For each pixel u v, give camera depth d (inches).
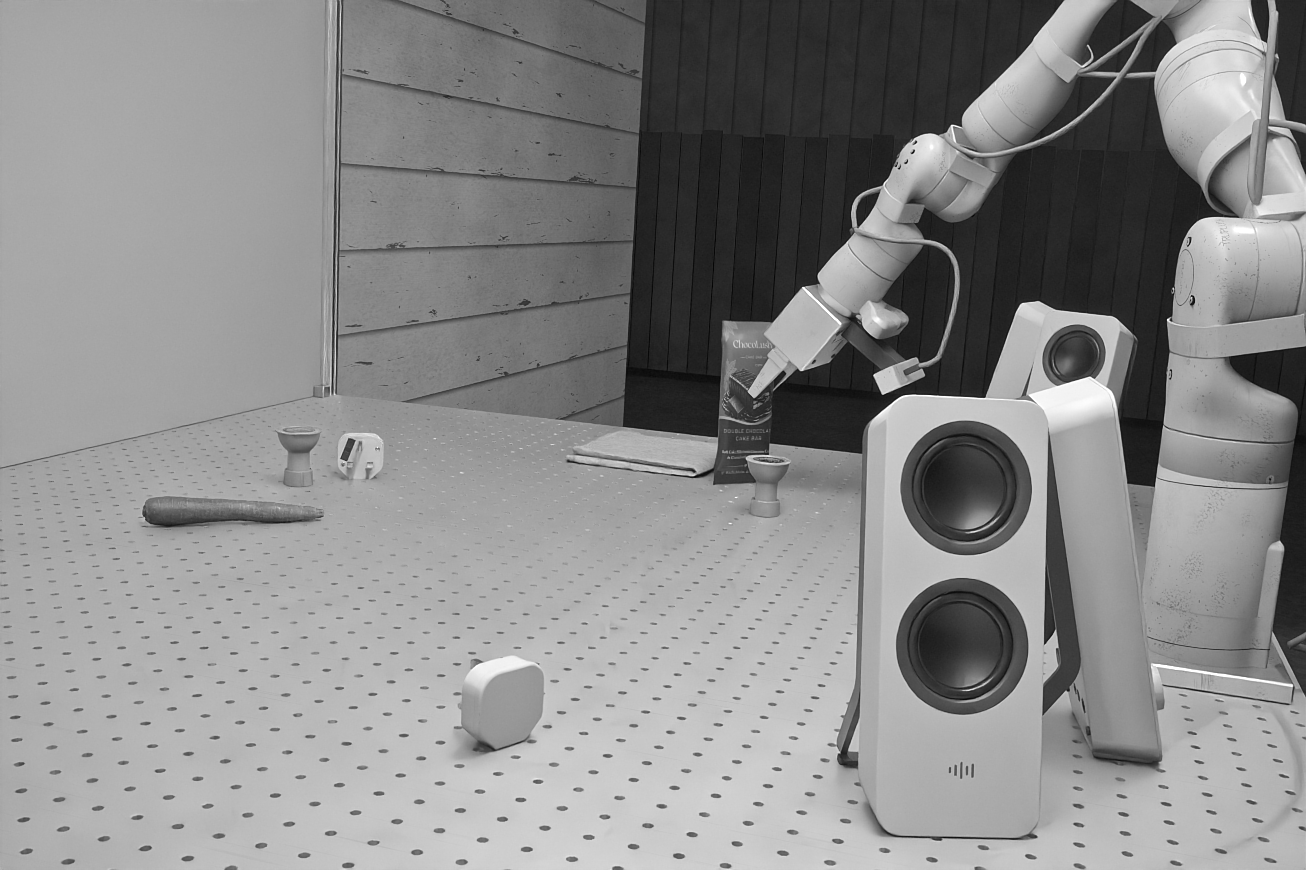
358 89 84.46
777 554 50.45
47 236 58.09
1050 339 59.21
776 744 32.65
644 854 26.79
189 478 57.18
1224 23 44.21
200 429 68.19
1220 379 37.07
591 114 122.80
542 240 115.23
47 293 58.46
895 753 28.24
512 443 69.43
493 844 26.83
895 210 55.86
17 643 36.42
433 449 66.60
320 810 27.83
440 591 43.35
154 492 54.34
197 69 66.66
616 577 46.14
